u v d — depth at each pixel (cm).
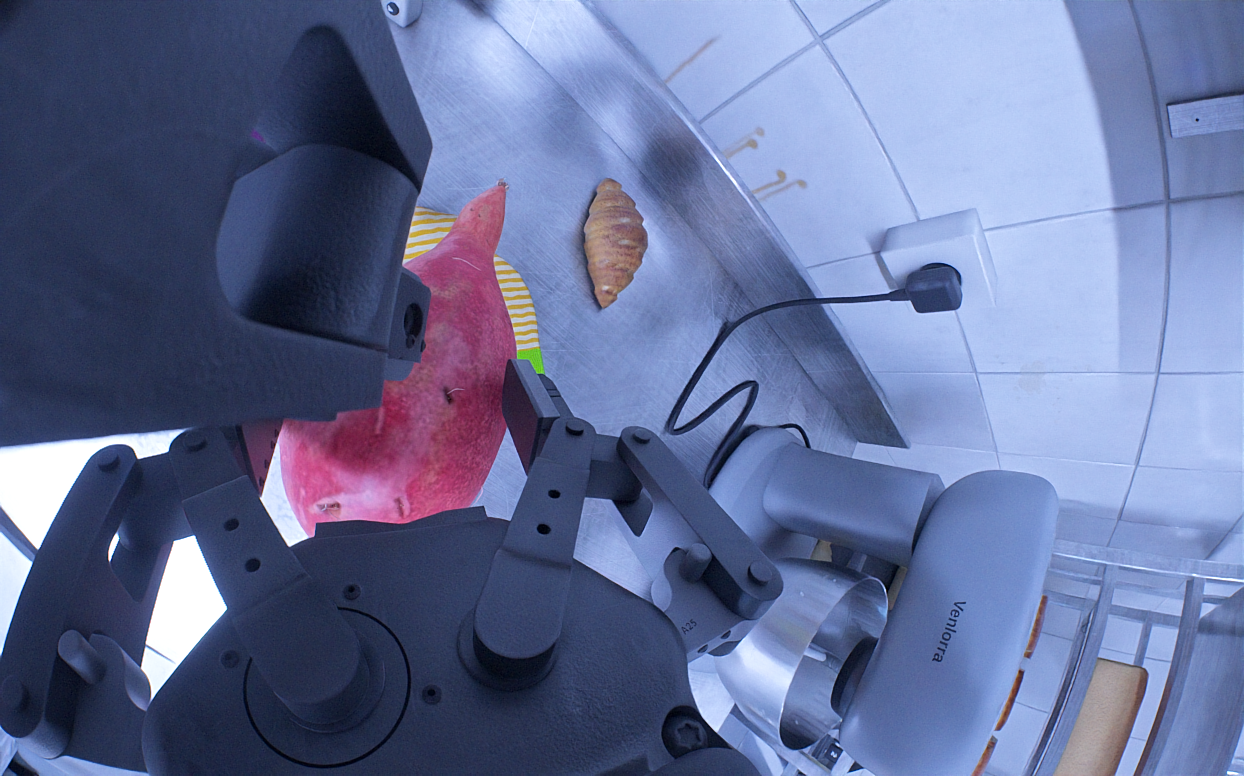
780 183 35.9
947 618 25.2
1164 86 10.2
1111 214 18.6
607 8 28.5
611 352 40.6
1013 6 13.8
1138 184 15.6
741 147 34.8
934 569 28.6
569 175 38.0
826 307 45.3
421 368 10.7
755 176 36.8
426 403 10.5
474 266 14.6
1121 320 23.2
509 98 34.4
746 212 39.6
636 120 36.7
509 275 34.6
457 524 6.6
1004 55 16.5
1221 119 8.0
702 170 38.0
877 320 43.5
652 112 34.9
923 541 31.1
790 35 23.8
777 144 32.5
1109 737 22.5
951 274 27.4
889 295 32.9
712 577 7.7
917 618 27.0
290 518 24.4
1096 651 29.3
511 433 12.5
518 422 11.8
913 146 25.6
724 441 49.3
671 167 39.8
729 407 49.8
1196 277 15.5
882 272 37.6
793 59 25.4
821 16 21.5
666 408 44.4
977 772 34.1
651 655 5.5
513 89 34.5
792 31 23.5
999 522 26.9
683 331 45.8
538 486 7.3
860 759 22.8
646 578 42.7
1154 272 18.4
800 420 58.1
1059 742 25.3
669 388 44.6
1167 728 15.0
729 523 8.7
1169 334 20.1
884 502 36.7
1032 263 26.2
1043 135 18.6
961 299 28.4
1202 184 11.7
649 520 9.5
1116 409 29.3
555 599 5.1
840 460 44.0
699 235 46.6
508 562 5.4
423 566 5.6
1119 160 15.7
